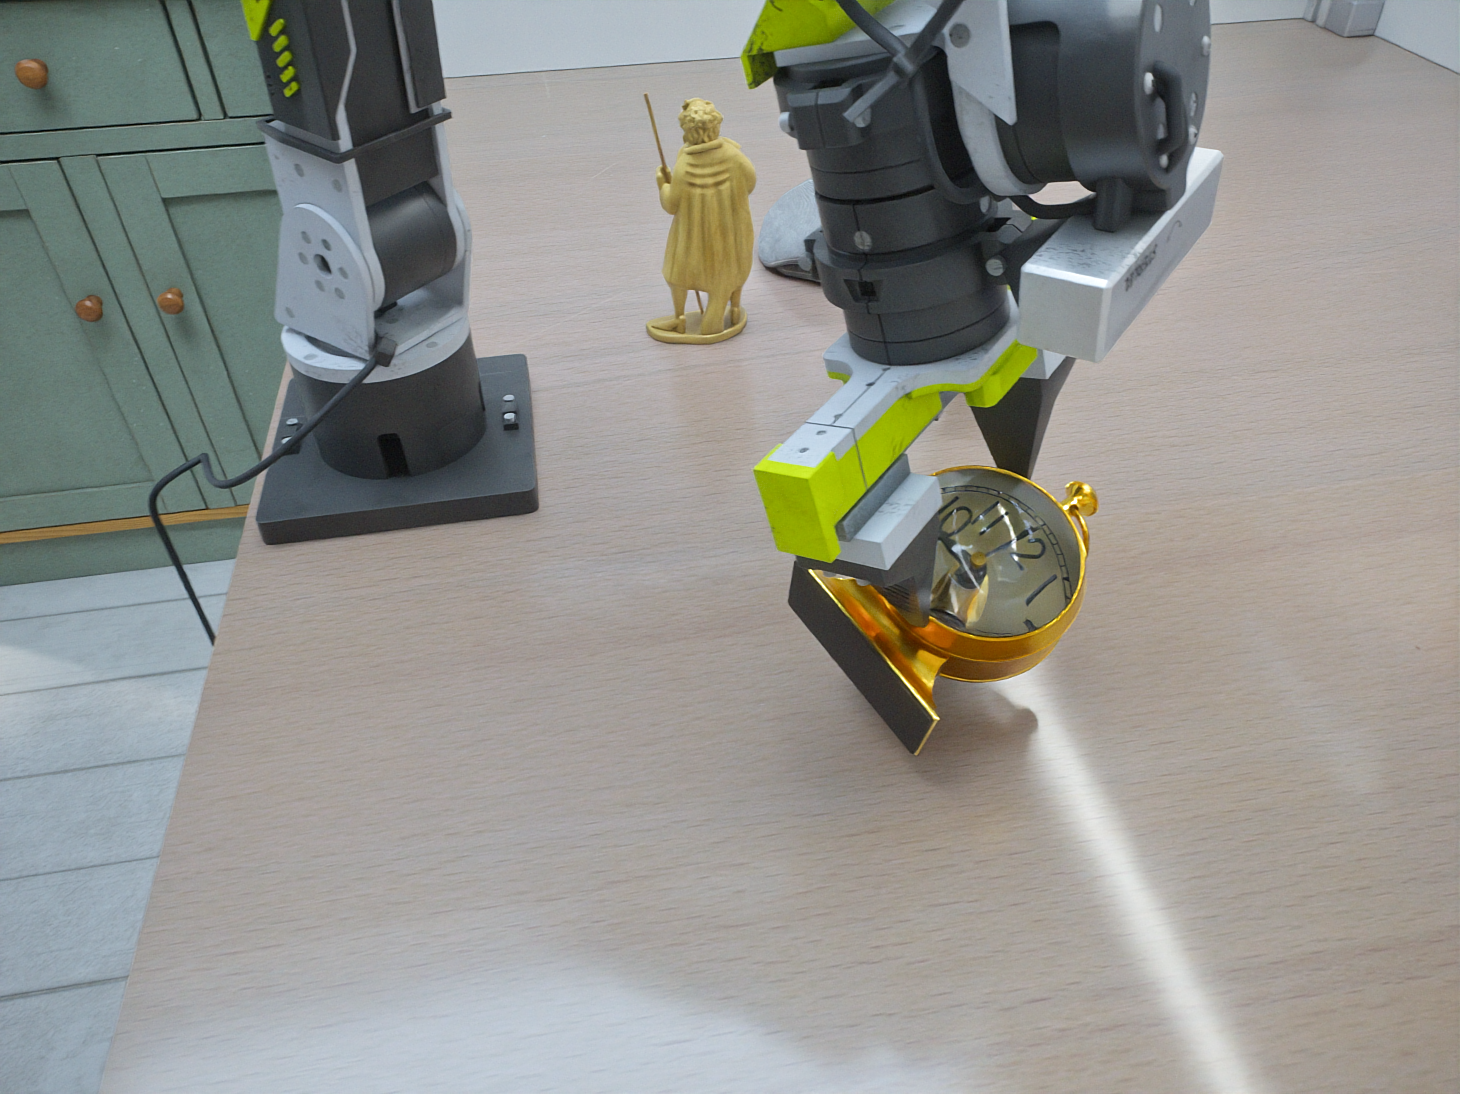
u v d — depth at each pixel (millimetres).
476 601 522
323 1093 348
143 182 1304
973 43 272
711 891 401
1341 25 1197
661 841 418
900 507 349
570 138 990
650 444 620
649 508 575
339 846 418
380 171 478
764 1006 368
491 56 1120
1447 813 423
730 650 495
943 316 343
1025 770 442
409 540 557
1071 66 267
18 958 1193
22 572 1647
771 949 383
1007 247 327
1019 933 387
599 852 415
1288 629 501
